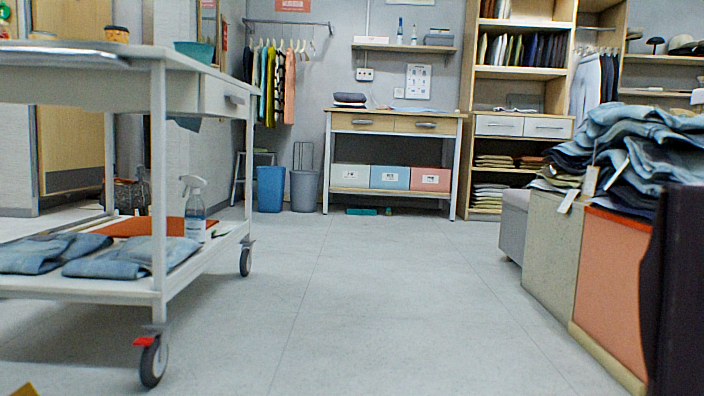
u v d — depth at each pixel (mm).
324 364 1297
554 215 1784
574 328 1550
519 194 2284
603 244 1421
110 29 1593
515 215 2323
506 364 1350
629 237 1287
